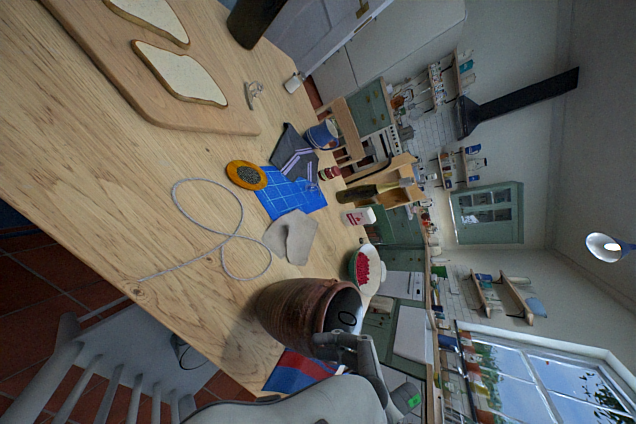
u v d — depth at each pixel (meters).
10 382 0.474
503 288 2.171
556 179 2.169
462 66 1.940
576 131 1.767
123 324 0.391
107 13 0.236
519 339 1.676
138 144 0.252
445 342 1.641
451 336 1.770
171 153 0.283
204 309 0.280
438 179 2.812
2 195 0.165
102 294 0.625
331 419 0.075
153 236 0.247
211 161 0.334
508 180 2.416
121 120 0.242
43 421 0.502
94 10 0.226
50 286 0.547
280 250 0.433
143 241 0.238
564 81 1.668
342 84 2.176
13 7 0.189
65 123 0.203
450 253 3.269
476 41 1.899
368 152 2.492
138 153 0.250
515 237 2.503
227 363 0.293
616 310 1.591
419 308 1.676
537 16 1.658
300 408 0.077
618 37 1.266
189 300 0.267
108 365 0.364
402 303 1.818
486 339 1.793
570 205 2.060
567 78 1.652
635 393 1.200
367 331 1.612
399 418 0.116
